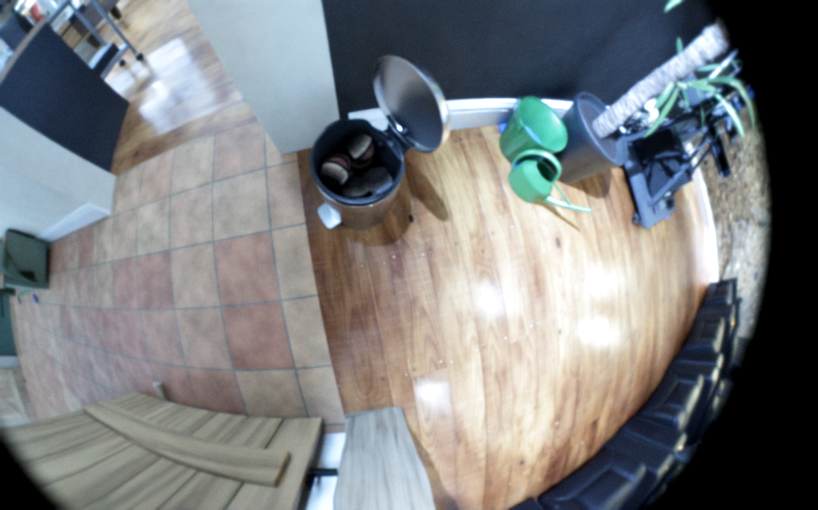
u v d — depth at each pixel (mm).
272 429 510
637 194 626
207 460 295
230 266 733
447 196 760
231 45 363
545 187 623
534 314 641
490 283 681
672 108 534
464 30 409
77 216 702
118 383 596
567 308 630
